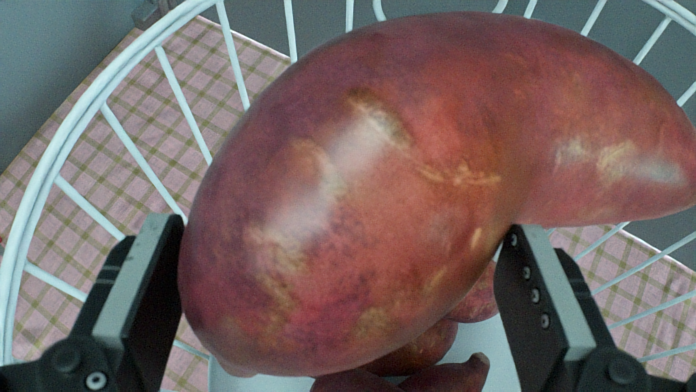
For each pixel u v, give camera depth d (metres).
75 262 0.505
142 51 0.216
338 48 0.096
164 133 0.573
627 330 0.488
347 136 0.083
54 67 0.548
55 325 0.475
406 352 0.412
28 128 0.555
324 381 0.349
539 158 0.110
